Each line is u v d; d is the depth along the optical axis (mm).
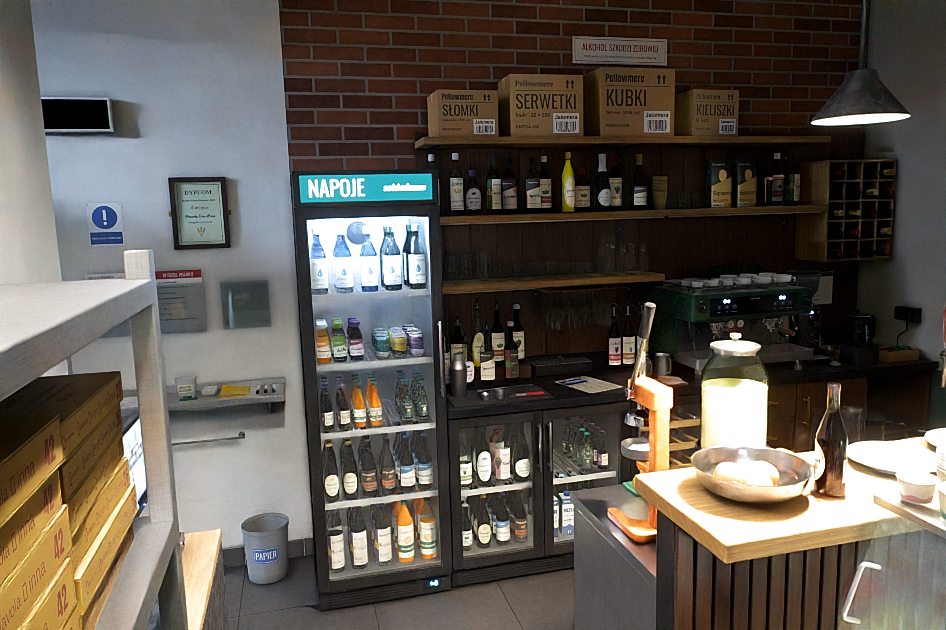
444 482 3245
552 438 3381
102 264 3324
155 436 1024
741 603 1681
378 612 3208
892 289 4167
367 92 3527
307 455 3693
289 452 3667
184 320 3424
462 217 3448
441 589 3347
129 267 985
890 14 4058
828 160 3955
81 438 776
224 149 3393
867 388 4146
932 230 3881
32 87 2025
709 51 3970
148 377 1010
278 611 3239
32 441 577
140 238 3351
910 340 4067
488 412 3254
